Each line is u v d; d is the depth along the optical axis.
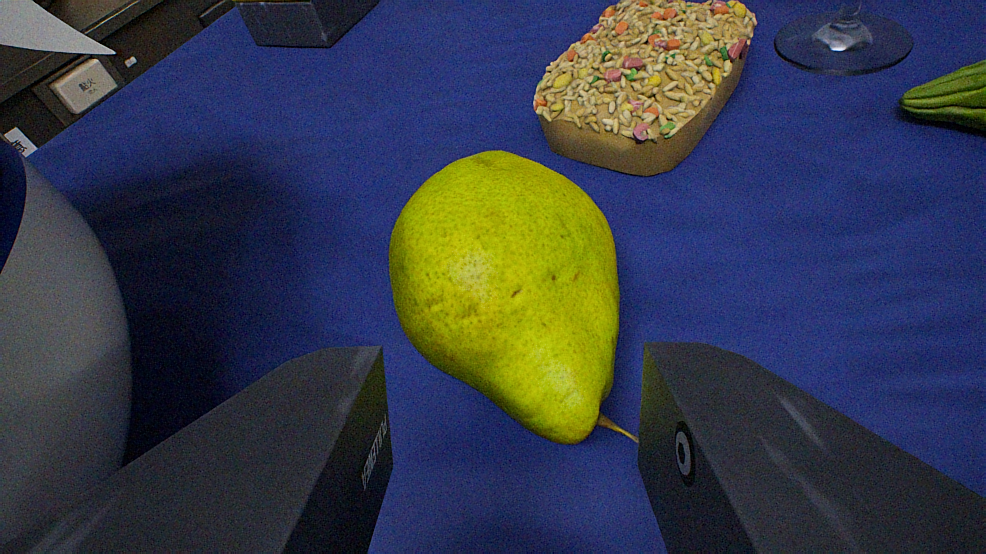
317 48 0.381
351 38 0.382
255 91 0.355
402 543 0.153
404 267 0.150
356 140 0.294
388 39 0.370
